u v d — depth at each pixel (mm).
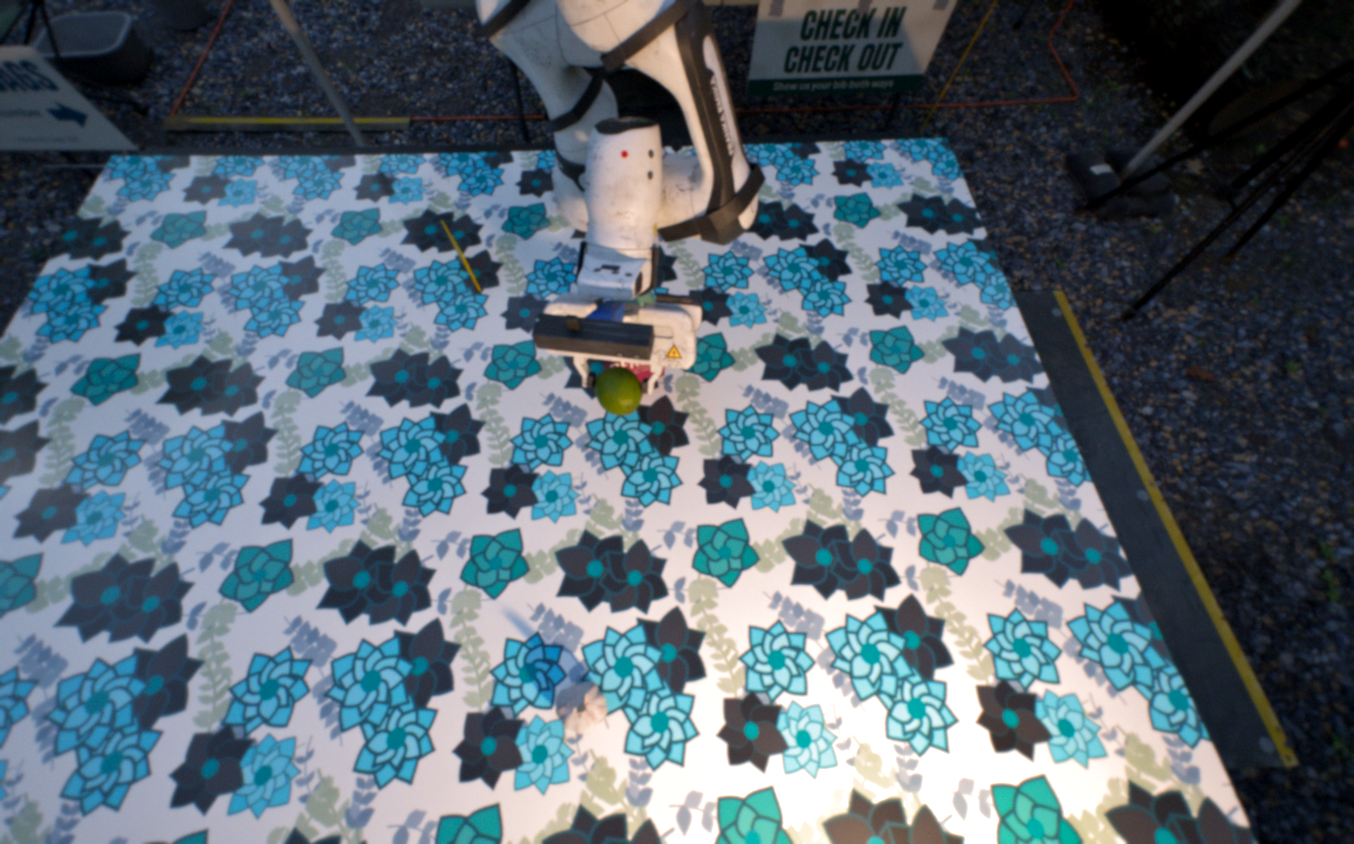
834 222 1011
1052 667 675
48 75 1486
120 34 2397
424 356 875
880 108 2457
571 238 990
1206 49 2290
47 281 936
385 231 996
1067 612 704
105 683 665
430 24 2741
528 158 1085
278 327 898
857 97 2499
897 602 708
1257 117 1633
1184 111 1930
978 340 894
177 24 2649
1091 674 673
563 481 781
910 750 635
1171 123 1974
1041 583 720
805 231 1000
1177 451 1716
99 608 702
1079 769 629
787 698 658
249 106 2445
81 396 838
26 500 765
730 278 950
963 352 883
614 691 660
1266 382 1828
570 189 936
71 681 666
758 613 701
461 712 649
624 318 634
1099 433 1732
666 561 731
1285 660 1449
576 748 633
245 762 628
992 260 971
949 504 768
